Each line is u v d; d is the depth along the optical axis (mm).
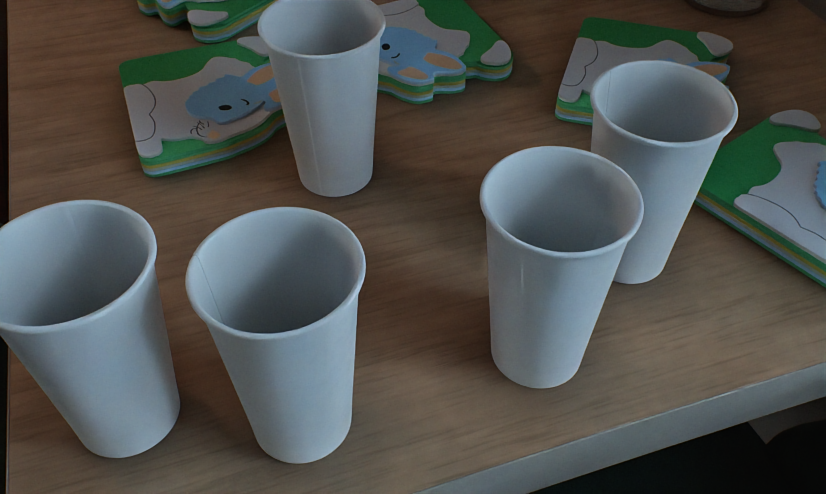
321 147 615
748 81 771
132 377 444
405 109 739
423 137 711
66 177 671
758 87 764
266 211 444
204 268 428
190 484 481
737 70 783
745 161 660
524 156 481
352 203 651
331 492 478
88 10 852
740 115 734
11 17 840
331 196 655
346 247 439
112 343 416
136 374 445
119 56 794
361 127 614
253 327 485
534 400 522
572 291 449
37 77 768
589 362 543
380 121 727
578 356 515
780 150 665
